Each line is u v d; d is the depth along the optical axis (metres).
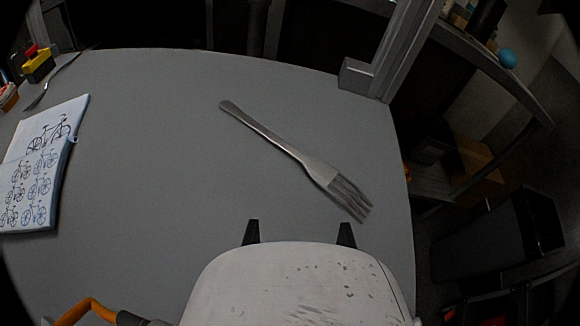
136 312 0.094
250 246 0.063
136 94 0.209
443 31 0.290
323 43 0.914
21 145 0.114
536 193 0.468
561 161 0.460
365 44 0.876
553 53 0.433
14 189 0.084
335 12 0.777
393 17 0.203
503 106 0.886
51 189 0.104
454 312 0.629
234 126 0.204
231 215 0.153
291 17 0.770
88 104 0.186
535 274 0.465
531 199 0.499
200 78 0.242
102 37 0.484
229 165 0.178
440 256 0.816
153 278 0.112
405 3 0.170
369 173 0.200
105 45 0.525
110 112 0.186
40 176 0.104
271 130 0.209
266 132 0.198
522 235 0.397
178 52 0.275
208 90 0.230
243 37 0.609
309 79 0.276
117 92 0.206
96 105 0.188
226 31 0.465
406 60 0.219
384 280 0.052
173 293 0.110
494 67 0.300
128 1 0.528
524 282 0.347
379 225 0.169
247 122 0.203
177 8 0.765
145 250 0.122
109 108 0.189
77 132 0.160
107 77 0.221
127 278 0.106
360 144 0.221
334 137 0.219
